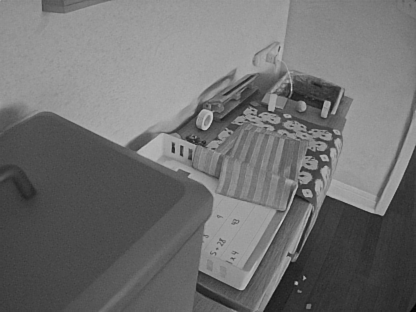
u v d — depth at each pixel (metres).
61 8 0.440
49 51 0.515
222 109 1.014
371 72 1.446
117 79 0.692
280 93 1.398
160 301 0.323
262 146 0.906
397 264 1.450
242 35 1.159
